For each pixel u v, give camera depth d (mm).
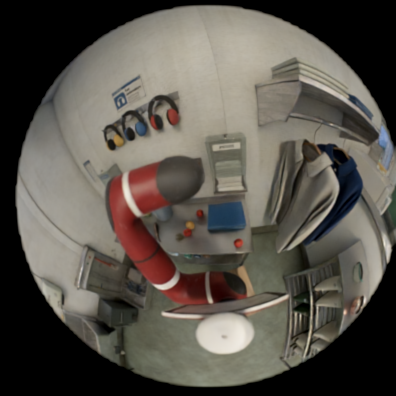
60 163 479
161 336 626
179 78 379
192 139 663
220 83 403
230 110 517
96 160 740
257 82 368
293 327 446
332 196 254
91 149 644
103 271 876
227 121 568
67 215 594
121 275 1155
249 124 566
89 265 671
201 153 735
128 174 184
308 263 960
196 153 737
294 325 465
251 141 645
